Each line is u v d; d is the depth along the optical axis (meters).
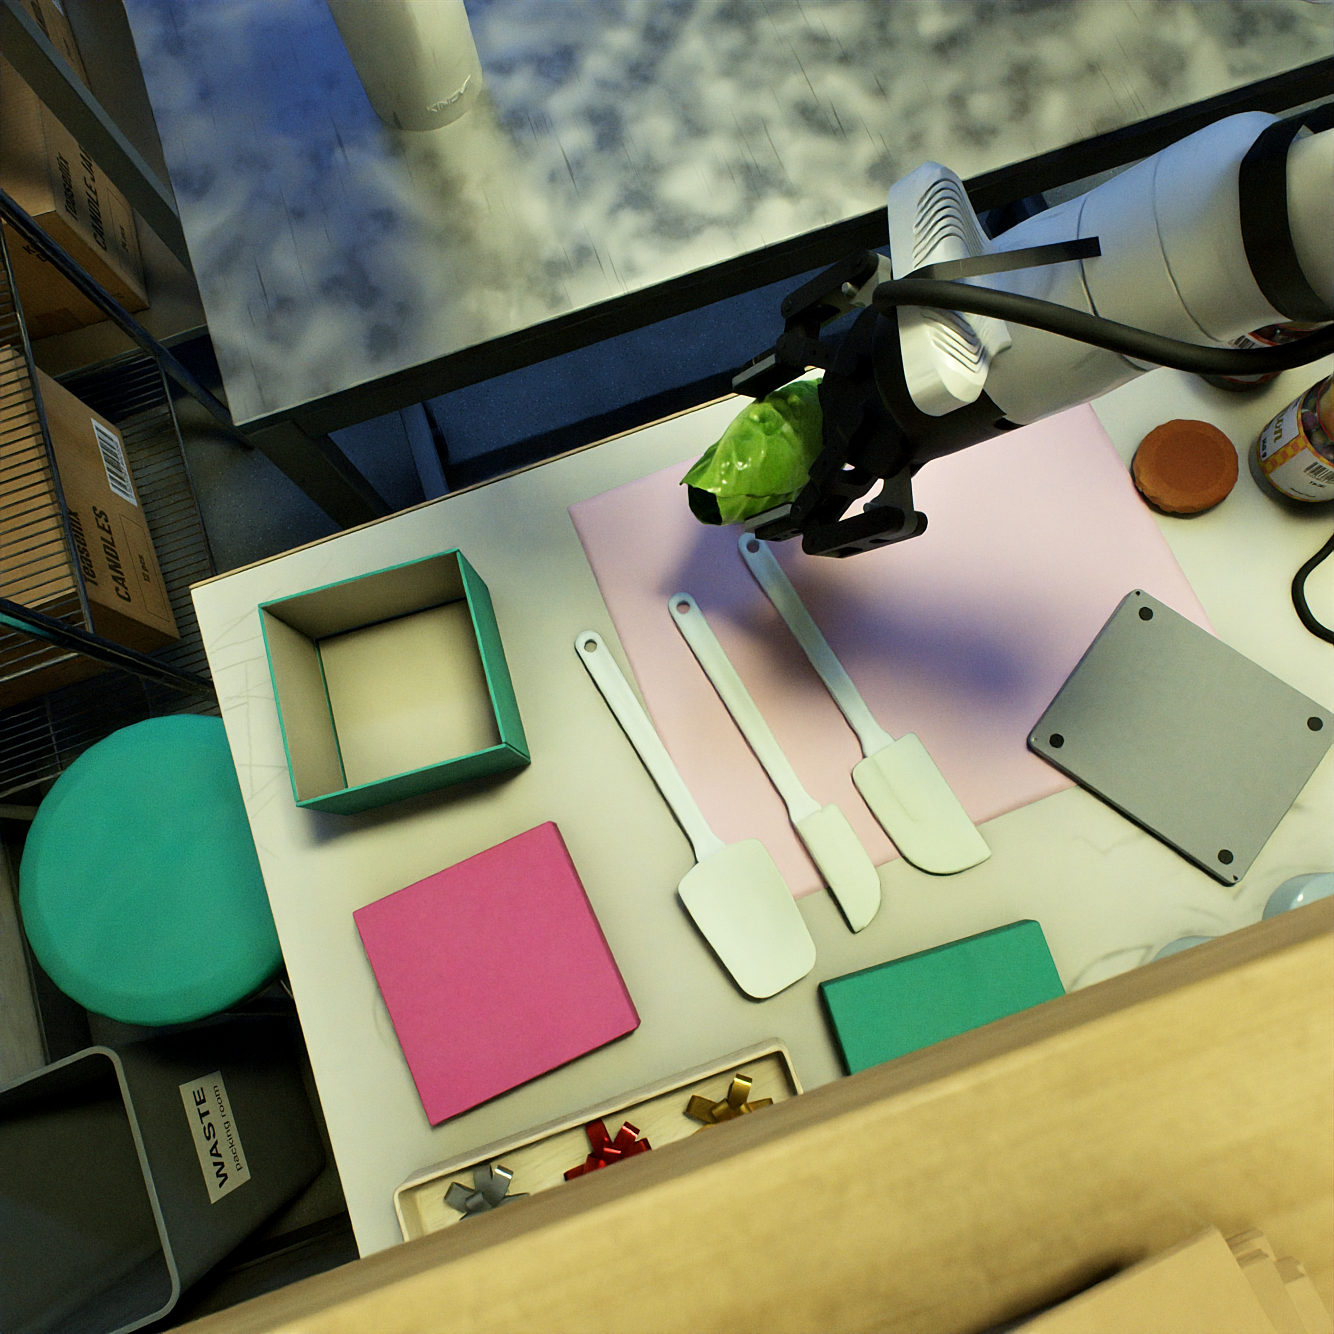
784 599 0.607
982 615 0.605
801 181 0.688
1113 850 0.571
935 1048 0.139
